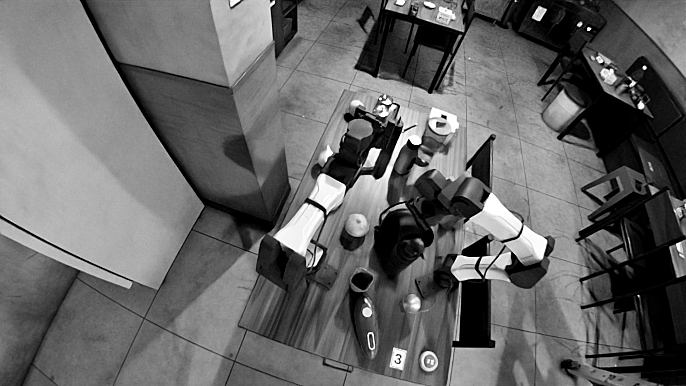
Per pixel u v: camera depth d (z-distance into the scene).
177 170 1.263
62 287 1.209
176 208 1.335
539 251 0.524
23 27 0.422
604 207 1.916
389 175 1.135
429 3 2.194
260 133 1.080
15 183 0.510
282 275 0.514
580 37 2.318
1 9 0.354
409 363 0.762
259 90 0.948
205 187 1.470
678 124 1.848
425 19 2.028
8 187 0.491
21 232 0.548
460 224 1.051
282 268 0.519
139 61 0.757
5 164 0.472
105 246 0.899
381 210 1.041
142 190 1.051
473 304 0.842
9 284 0.871
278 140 1.322
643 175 1.805
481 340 0.729
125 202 0.966
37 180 0.577
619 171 1.855
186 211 1.437
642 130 2.254
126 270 1.044
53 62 0.535
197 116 0.921
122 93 0.812
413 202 0.717
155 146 1.062
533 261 0.529
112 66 0.734
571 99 2.324
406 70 2.625
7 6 0.364
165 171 1.174
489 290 0.786
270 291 0.830
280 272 0.515
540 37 3.667
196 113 0.907
